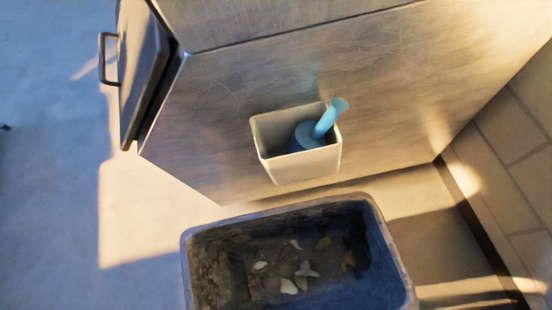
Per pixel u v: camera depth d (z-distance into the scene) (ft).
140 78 1.683
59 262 4.413
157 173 4.855
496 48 1.828
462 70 1.985
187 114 1.839
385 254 2.234
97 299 4.126
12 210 4.878
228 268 3.003
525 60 2.023
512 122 2.668
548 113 2.284
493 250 3.566
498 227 3.347
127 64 2.084
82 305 4.115
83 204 4.773
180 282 4.093
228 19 1.256
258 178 3.194
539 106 2.341
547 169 2.459
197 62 1.450
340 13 1.342
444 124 2.802
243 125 2.095
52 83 6.010
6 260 4.523
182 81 1.554
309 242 3.198
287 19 1.316
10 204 4.931
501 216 3.231
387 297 2.308
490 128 2.970
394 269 2.124
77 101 5.725
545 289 2.930
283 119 2.102
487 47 1.800
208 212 4.472
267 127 2.164
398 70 1.842
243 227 2.523
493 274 3.699
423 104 2.335
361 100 2.092
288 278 3.076
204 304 2.293
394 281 2.201
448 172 4.022
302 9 1.282
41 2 7.224
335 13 1.337
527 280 3.145
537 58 2.227
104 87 5.798
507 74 2.153
